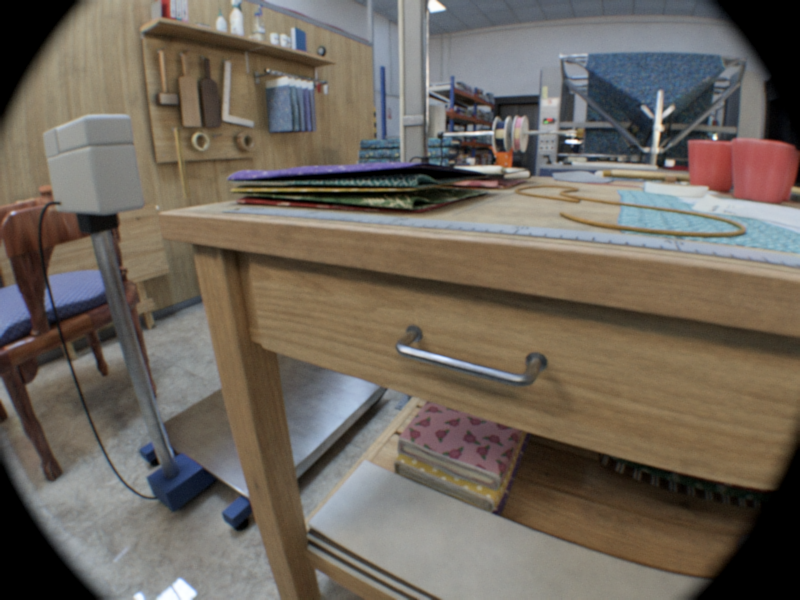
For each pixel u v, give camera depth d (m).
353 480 0.714
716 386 0.213
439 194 0.475
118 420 1.246
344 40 3.116
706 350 0.211
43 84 1.379
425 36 0.873
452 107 5.384
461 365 0.261
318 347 0.383
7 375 0.827
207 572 0.755
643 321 0.226
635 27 6.888
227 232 0.369
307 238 0.318
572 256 0.218
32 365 0.897
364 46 3.368
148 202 1.958
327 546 0.610
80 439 1.136
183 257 2.199
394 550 0.573
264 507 0.567
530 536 0.586
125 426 1.217
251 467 0.542
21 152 1.372
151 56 1.775
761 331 0.178
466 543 0.581
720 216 0.347
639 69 3.686
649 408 0.239
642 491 0.729
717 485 0.677
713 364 0.211
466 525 0.614
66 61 1.443
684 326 0.214
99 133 0.561
